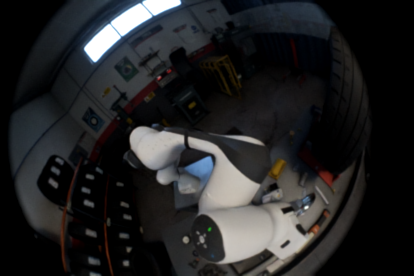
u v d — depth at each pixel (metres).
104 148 2.977
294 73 1.773
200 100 2.522
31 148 0.530
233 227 0.093
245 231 0.089
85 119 2.385
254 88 2.415
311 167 0.398
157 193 2.085
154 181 2.337
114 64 2.081
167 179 0.695
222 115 2.459
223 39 2.037
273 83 2.145
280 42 1.644
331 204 0.188
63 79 1.474
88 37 1.286
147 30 1.910
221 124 2.313
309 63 1.303
